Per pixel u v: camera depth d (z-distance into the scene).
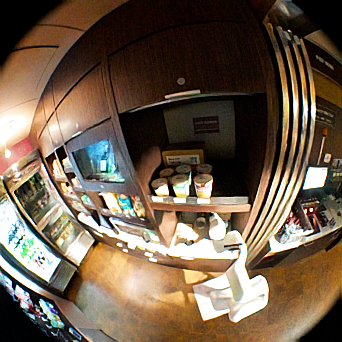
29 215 0.684
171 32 0.202
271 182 0.414
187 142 0.903
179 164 0.822
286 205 0.443
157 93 0.342
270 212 0.481
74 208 1.291
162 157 0.863
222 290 0.450
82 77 0.338
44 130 0.623
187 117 0.855
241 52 0.196
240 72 0.239
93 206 0.948
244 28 0.129
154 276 1.290
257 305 0.182
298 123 0.265
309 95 0.172
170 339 0.402
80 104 0.417
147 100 0.362
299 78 0.160
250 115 0.441
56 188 1.220
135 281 1.213
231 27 0.144
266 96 0.252
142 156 0.607
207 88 0.299
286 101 0.232
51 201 1.243
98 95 0.379
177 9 0.127
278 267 0.890
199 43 0.215
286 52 0.121
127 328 0.497
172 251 0.920
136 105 0.380
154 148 0.741
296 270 0.668
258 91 0.252
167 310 0.812
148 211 0.684
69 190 1.090
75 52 0.239
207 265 1.012
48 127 0.582
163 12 0.141
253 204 0.477
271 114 0.273
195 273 1.264
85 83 0.351
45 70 0.218
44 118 0.543
